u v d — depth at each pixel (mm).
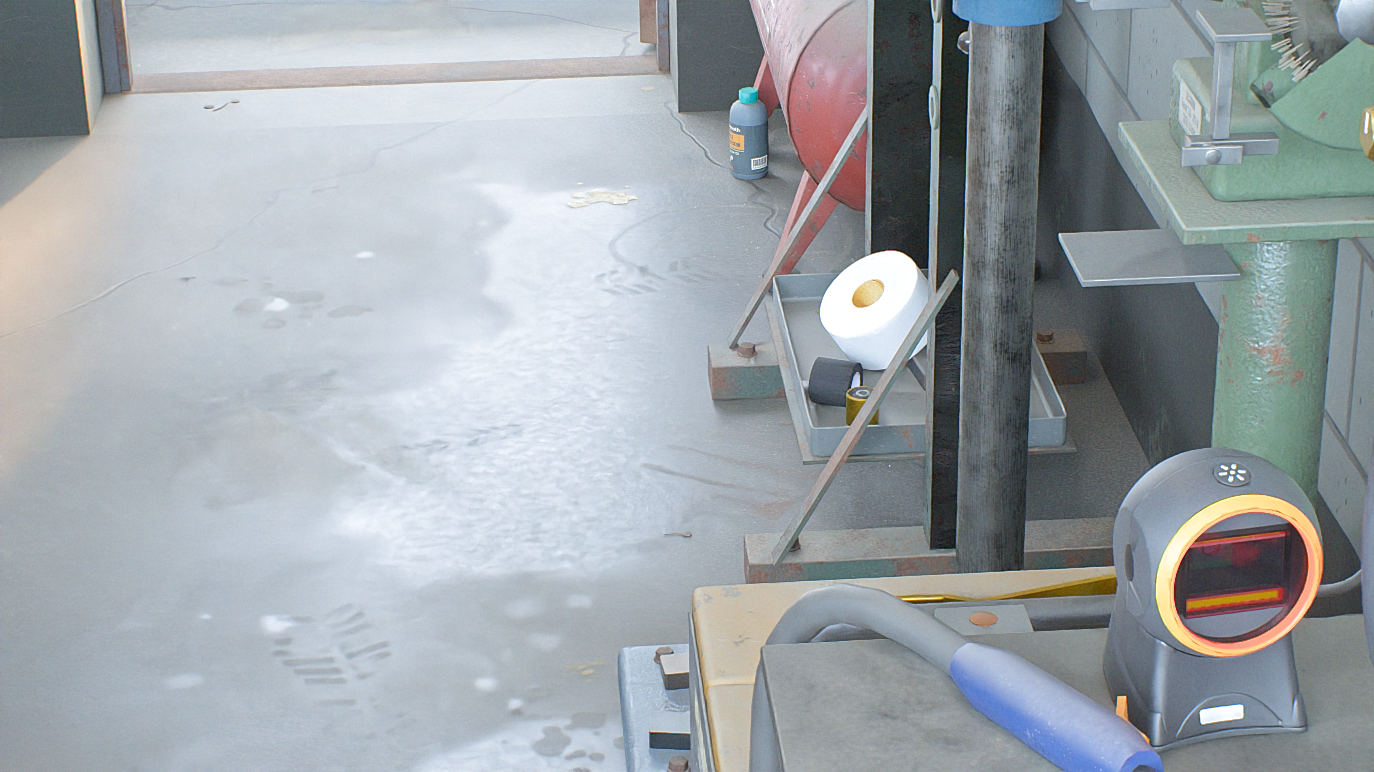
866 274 3548
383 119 4829
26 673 3191
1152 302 3556
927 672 1507
